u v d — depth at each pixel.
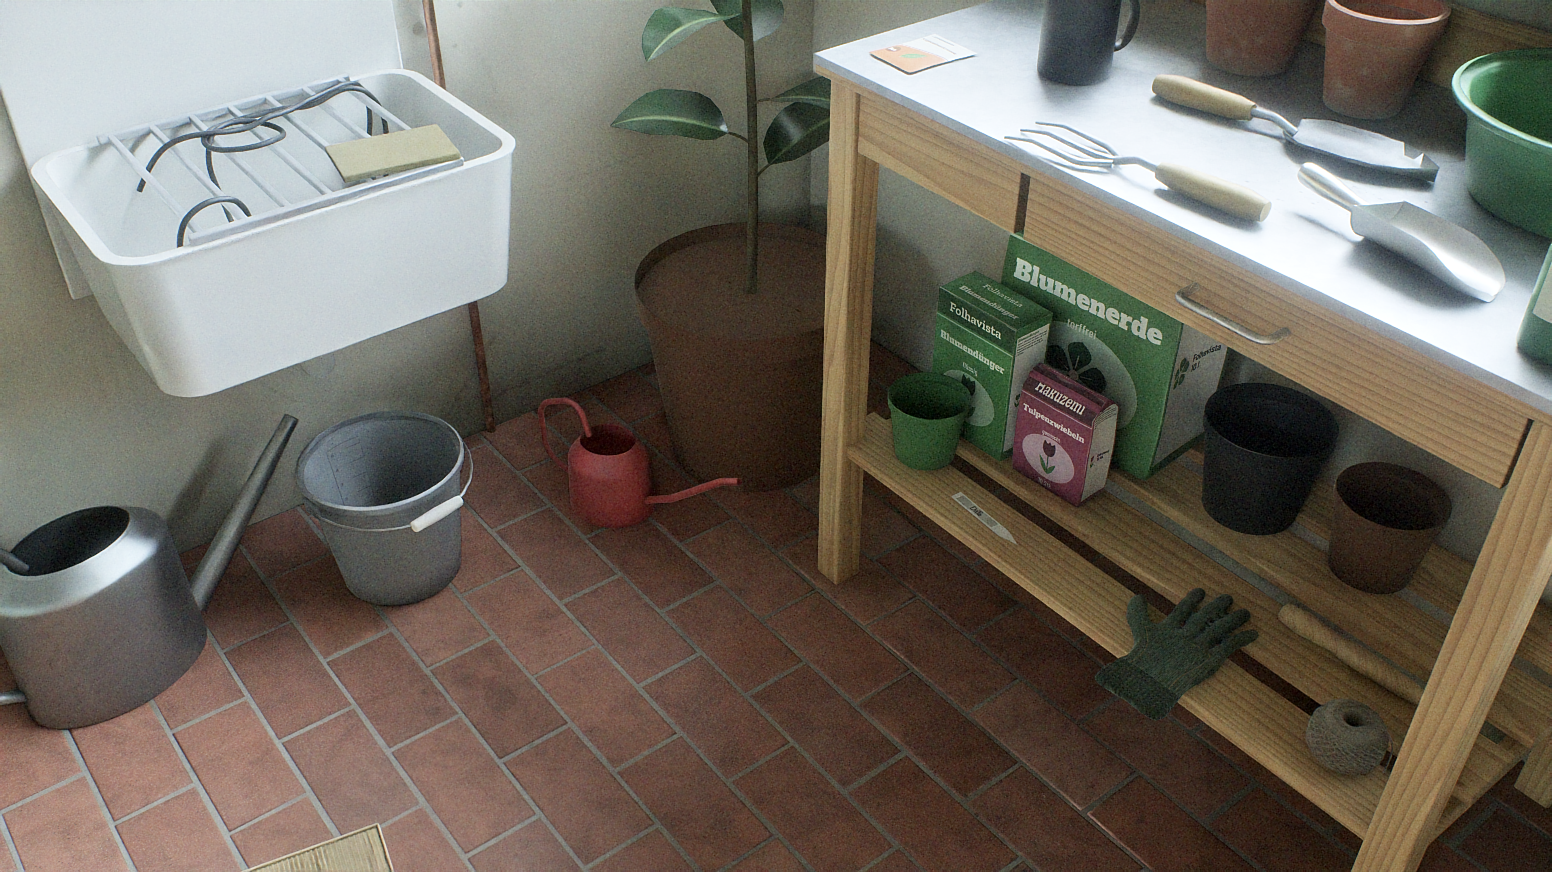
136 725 1.833
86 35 1.666
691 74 2.276
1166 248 1.322
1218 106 1.446
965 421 1.905
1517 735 1.510
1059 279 1.808
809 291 2.159
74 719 1.818
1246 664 1.928
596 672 1.913
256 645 1.952
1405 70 1.417
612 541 2.132
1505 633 1.175
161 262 1.497
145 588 1.799
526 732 1.826
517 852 1.675
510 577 2.067
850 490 1.960
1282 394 1.784
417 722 1.840
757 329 2.070
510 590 2.044
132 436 1.966
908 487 1.835
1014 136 1.405
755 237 2.097
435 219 1.695
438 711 1.856
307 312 1.654
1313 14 1.617
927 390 1.893
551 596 2.036
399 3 1.906
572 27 2.094
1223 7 1.517
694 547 2.121
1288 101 1.495
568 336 2.380
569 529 2.156
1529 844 1.691
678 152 2.337
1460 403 1.136
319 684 1.894
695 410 2.136
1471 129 1.278
